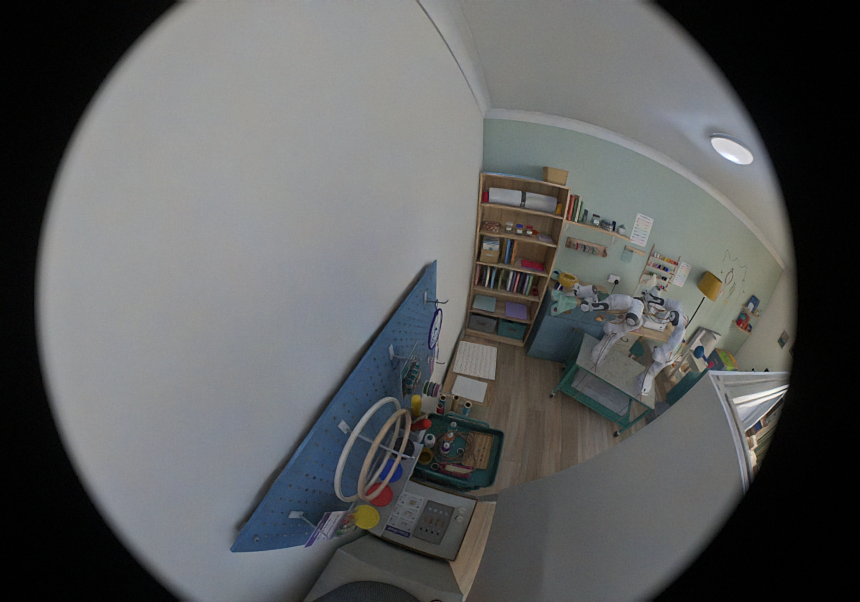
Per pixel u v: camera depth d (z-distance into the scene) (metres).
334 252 0.249
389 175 0.321
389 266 0.398
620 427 1.192
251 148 0.109
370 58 0.169
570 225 1.592
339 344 0.295
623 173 1.048
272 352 0.182
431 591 0.186
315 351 0.247
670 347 0.752
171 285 0.080
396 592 0.170
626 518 0.078
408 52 0.231
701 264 0.848
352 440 0.267
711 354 0.972
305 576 0.167
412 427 0.526
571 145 1.171
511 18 0.193
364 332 0.358
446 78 0.436
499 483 1.133
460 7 0.187
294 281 0.199
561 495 0.261
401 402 0.564
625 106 0.420
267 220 0.151
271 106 0.104
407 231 0.441
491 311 2.166
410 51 0.234
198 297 0.103
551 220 1.628
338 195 0.228
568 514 0.201
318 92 0.138
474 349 1.757
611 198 1.242
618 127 0.723
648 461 0.107
